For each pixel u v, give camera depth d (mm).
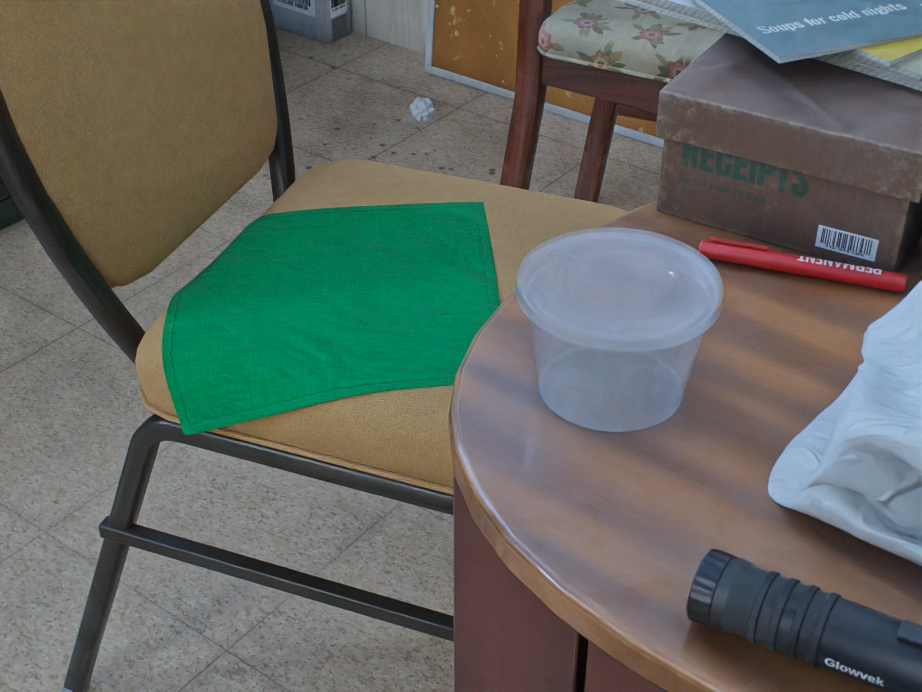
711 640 657
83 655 1347
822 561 701
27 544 1579
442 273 1185
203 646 1452
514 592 820
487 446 777
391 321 1124
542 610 812
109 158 1113
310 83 2624
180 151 1201
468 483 756
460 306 1143
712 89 943
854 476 678
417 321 1124
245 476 1678
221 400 1089
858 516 692
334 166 1359
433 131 2455
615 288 913
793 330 872
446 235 1238
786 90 941
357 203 1289
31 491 1655
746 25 976
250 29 1300
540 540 713
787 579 642
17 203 1050
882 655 606
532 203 1294
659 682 658
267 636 1463
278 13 2822
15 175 1032
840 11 995
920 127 894
